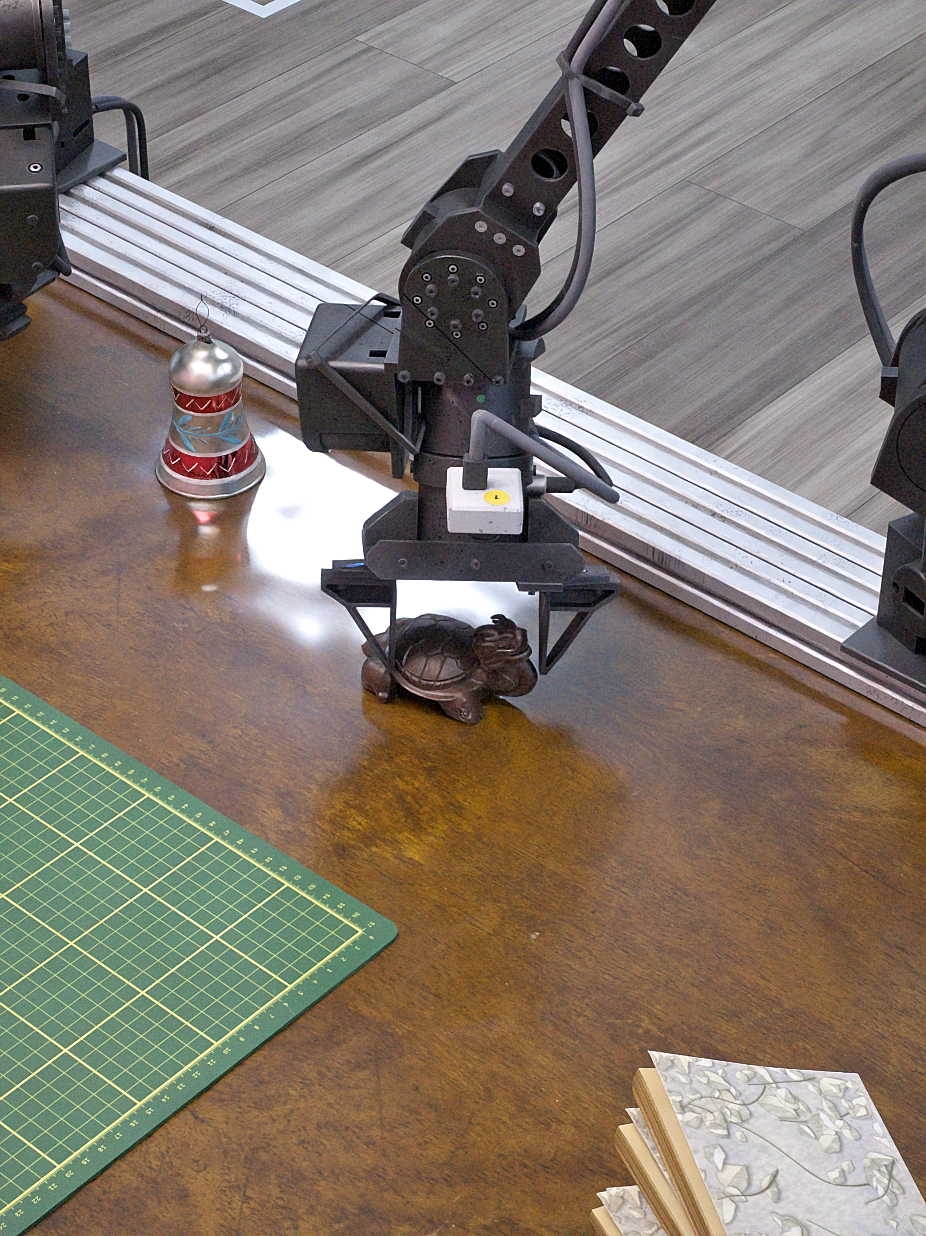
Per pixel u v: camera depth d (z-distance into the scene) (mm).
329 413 1488
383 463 1728
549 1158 1304
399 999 1381
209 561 1651
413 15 3772
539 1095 1334
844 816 1485
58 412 1768
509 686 1535
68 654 1584
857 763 1518
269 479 1714
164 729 1535
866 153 3495
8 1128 1312
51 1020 1365
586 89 1365
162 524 1678
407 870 1451
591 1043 1360
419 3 3800
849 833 1475
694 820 1482
